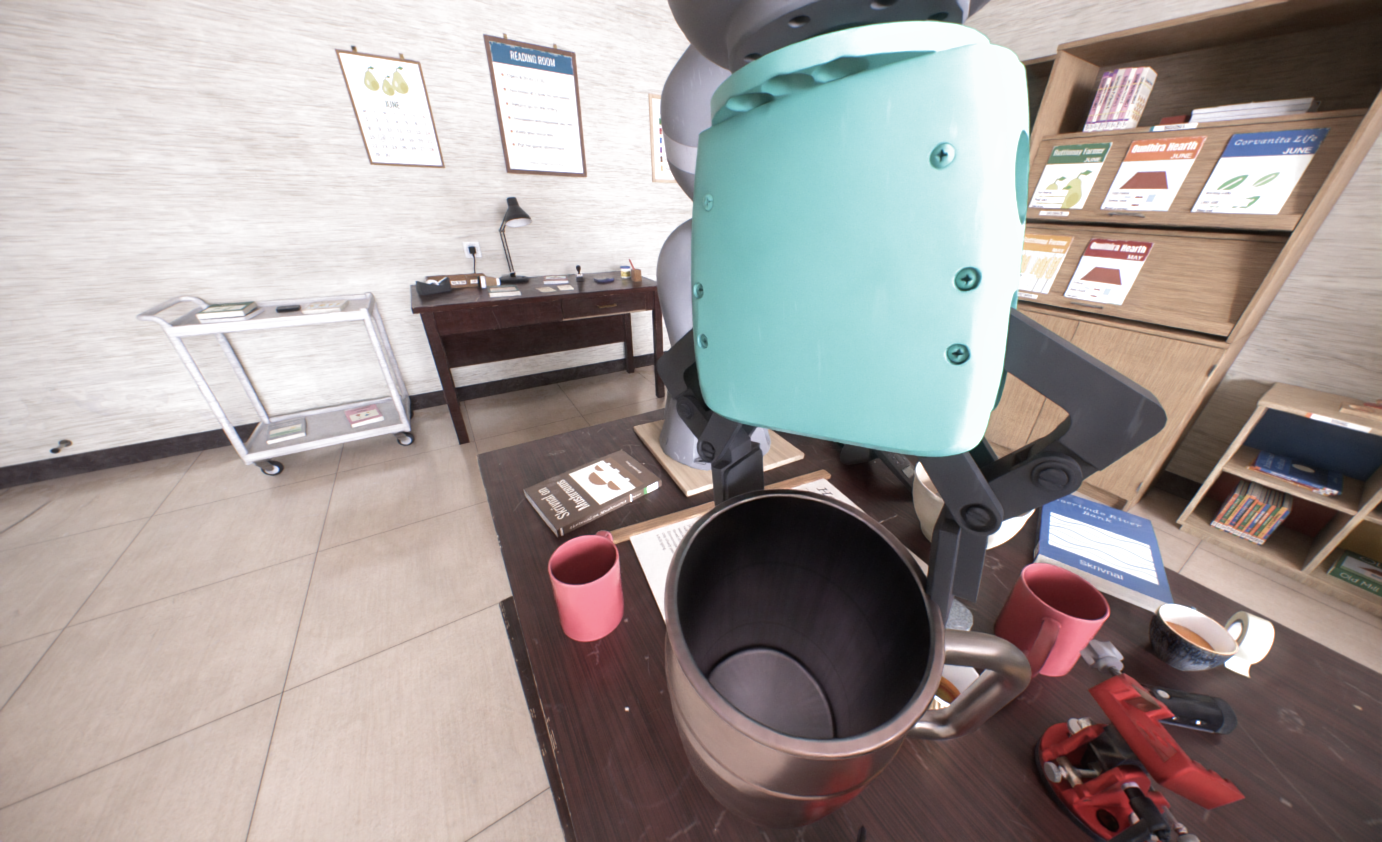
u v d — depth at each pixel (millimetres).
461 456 2178
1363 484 1552
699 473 802
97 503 1795
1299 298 1605
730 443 179
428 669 1205
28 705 1099
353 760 1009
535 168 2452
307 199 2016
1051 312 1914
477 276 2449
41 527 1663
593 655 493
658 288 741
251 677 1174
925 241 101
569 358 3030
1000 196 94
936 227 99
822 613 208
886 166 100
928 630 132
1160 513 1900
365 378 2425
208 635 1281
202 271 1929
